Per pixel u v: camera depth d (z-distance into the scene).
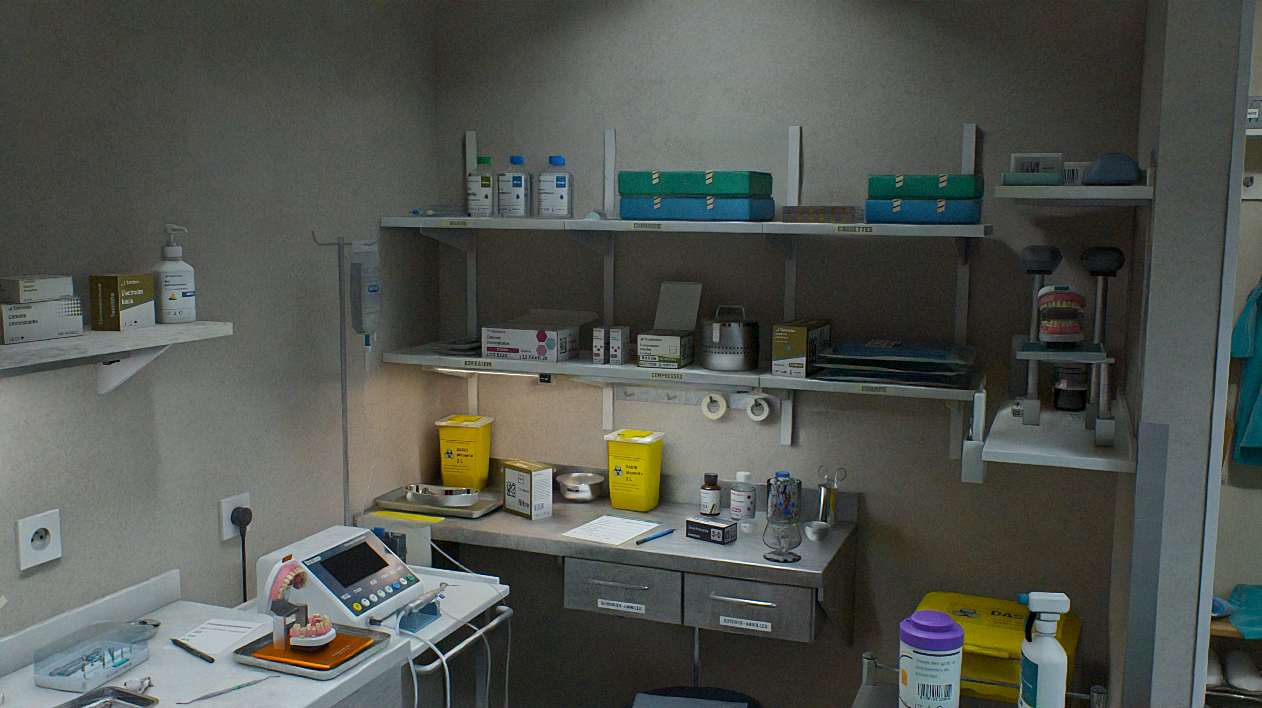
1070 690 2.340
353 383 2.718
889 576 2.710
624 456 2.770
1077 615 2.472
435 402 3.077
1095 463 1.881
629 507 2.786
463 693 3.175
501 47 2.922
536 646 3.076
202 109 2.203
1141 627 1.859
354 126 2.668
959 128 2.544
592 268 2.898
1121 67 2.414
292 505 2.526
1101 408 1.981
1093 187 1.837
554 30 2.865
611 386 2.900
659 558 2.460
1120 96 2.421
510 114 2.933
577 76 2.856
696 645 2.808
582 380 2.746
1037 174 1.883
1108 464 1.874
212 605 2.302
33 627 1.883
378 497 2.809
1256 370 3.369
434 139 3.002
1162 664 1.855
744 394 2.787
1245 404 3.396
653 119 2.797
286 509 2.507
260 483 2.421
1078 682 2.519
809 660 2.804
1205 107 1.747
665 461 2.883
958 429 2.603
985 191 2.539
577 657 3.034
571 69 2.860
